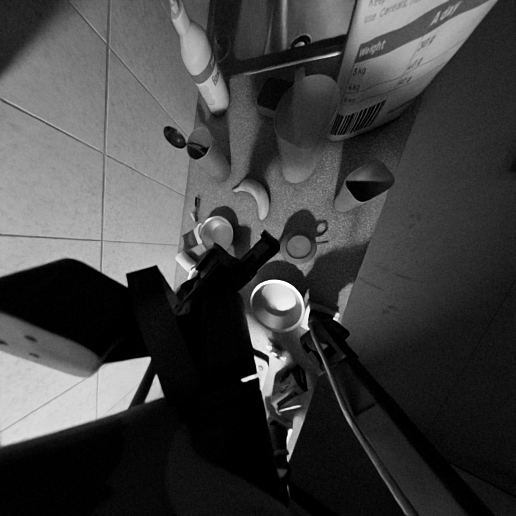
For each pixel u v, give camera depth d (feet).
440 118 2.752
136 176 1.065
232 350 0.239
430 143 2.830
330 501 4.215
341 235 1.034
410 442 0.408
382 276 3.295
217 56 1.224
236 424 0.173
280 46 1.550
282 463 1.038
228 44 1.183
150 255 1.339
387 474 0.348
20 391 0.799
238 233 1.333
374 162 0.696
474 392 2.914
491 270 2.687
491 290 2.709
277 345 1.290
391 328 3.319
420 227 2.990
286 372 1.246
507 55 2.413
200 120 1.374
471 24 0.514
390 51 0.555
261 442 0.178
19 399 0.803
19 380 0.785
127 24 0.826
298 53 1.025
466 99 2.615
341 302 1.073
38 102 0.634
